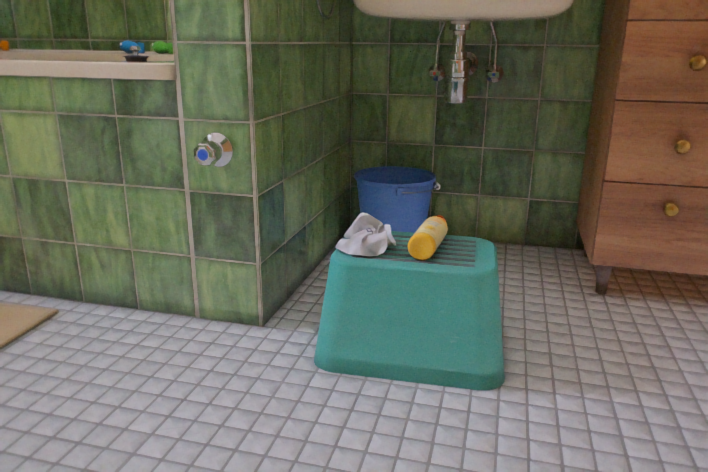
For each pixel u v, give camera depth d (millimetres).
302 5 1376
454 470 879
